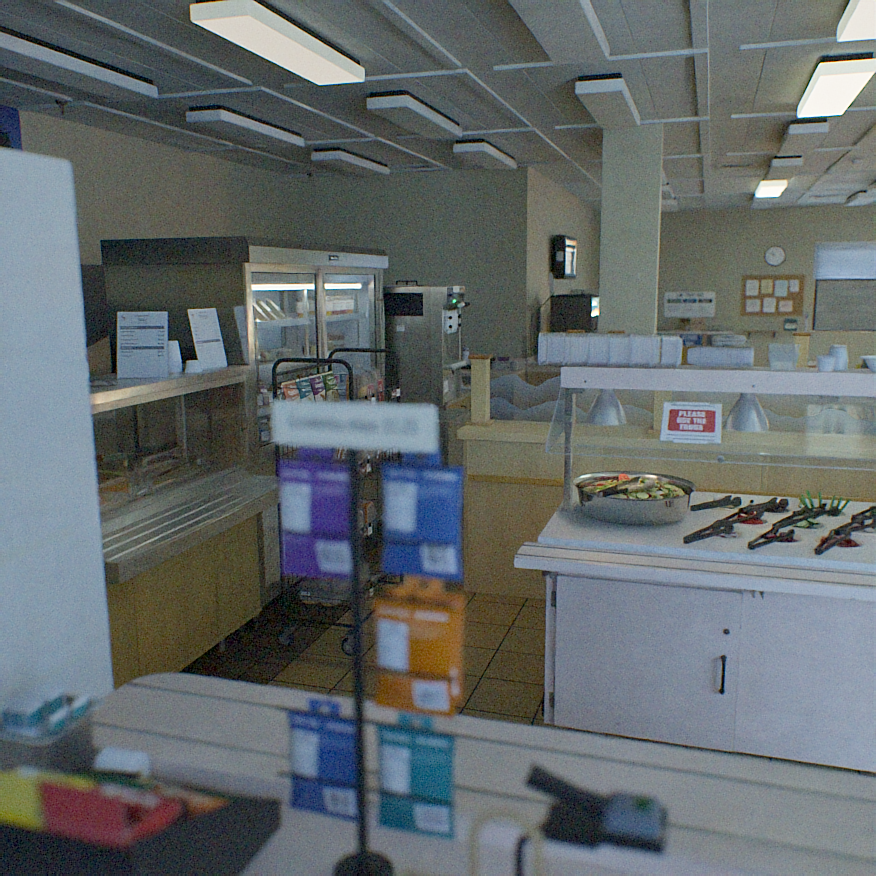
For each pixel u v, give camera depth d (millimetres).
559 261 10185
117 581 2839
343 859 1415
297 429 1287
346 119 6243
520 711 3640
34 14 3781
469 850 1010
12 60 4162
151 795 1214
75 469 1860
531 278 9270
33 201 1710
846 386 2981
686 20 3937
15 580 1711
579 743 1775
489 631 4477
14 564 1706
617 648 3073
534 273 9414
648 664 3048
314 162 8432
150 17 3834
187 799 1230
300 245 4603
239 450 4250
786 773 1661
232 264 4130
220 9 3513
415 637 1313
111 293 4367
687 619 2978
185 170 7631
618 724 3122
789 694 2935
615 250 6644
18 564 1716
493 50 4421
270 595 4520
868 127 6726
